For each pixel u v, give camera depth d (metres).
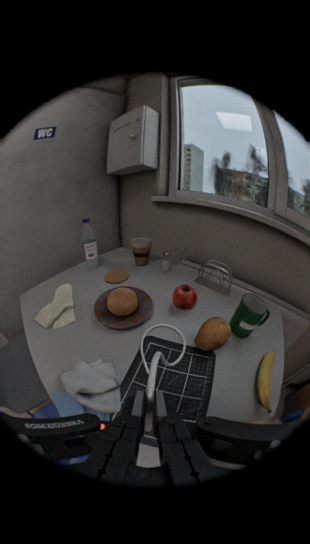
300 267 0.319
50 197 0.444
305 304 0.329
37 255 0.513
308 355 0.305
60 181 0.440
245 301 0.304
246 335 0.271
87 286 0.457
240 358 0.233
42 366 0.185
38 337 0.247
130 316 0.343
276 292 0.448
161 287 0.468
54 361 0.208
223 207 0.448
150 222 0.757
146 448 0.085
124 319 0.333
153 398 0.070
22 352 0.386
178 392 0.186
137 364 0.237
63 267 0.681
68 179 0.470
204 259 0.652
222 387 0.183
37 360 0.192
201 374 0.214
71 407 0.121
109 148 0.488
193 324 0.334
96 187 0.635
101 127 0.374
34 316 0.303
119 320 0.329
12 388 0.187
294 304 0.382
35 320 0.284
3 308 0.371
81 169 0.493
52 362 0.204
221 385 0.188
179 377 0.213
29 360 0.372
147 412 0.064
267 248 0.417
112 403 0.149
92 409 0.124
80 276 0.513
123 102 0.270
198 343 0.256
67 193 0.512
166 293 0.441
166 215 0.672
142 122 0.308
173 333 0.311
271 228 0.369
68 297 0.395
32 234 0.447
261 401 0.113
